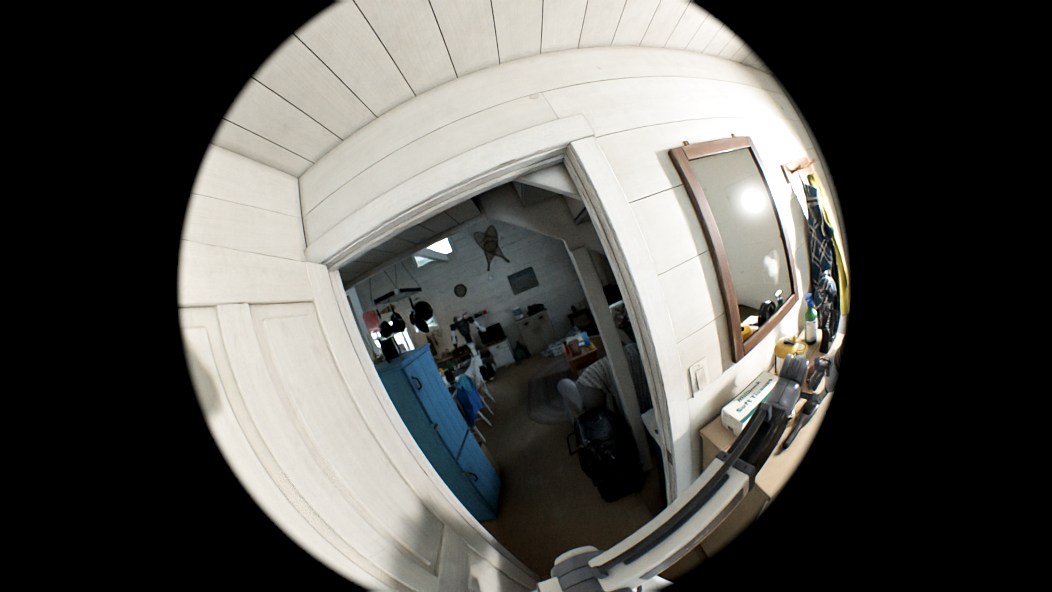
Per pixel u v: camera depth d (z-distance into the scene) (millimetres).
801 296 563
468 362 4050
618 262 628
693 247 589
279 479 179
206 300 167
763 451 174
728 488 172
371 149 615
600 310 1397
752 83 522
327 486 269
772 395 238
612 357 1403
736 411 475
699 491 195
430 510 533
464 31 409
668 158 581
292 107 351
